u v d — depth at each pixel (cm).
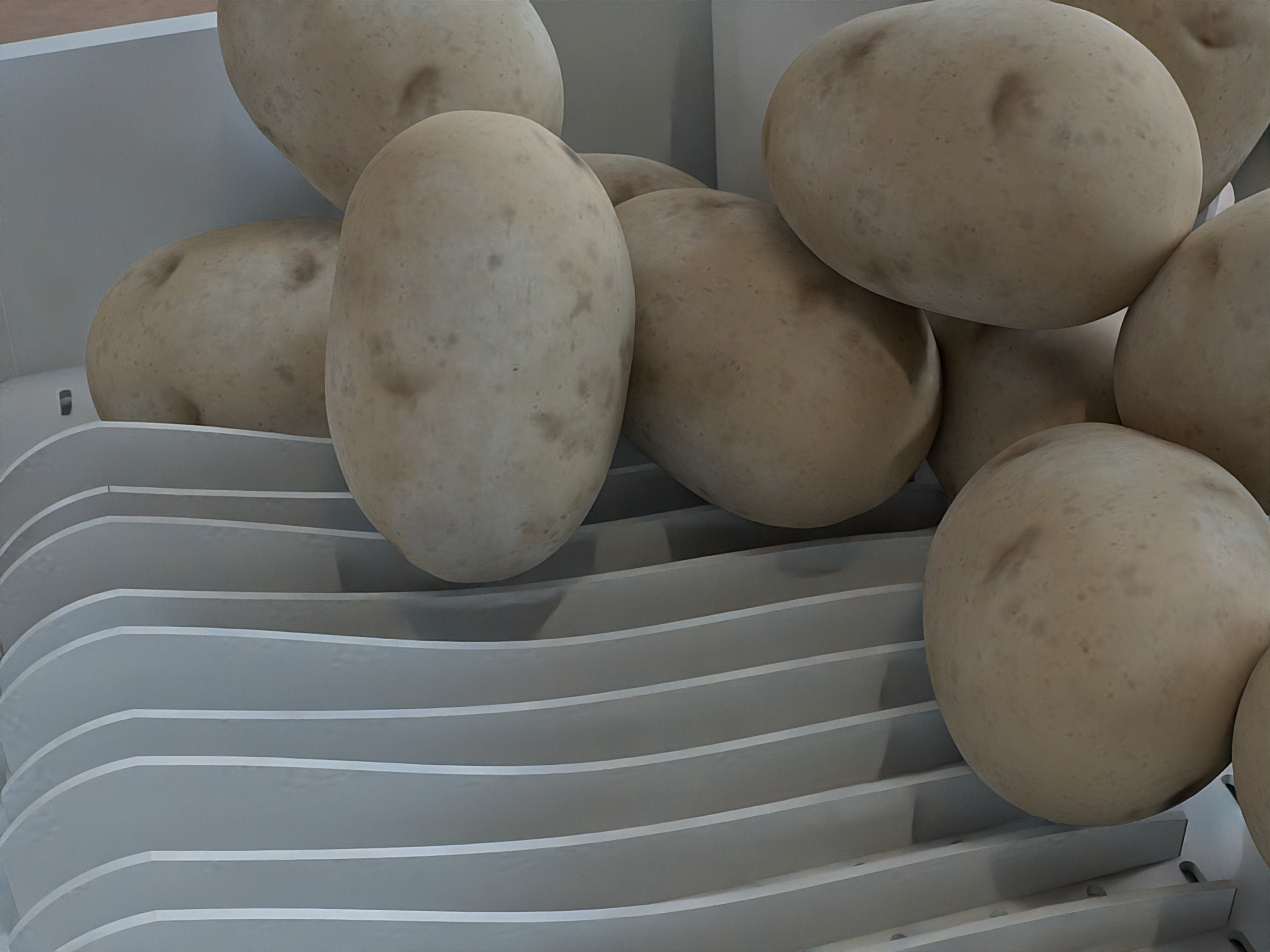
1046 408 40.3
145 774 34.0
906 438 40.6
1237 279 34.8
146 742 36.1
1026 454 36.3
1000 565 33.8
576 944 33.6
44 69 49.4
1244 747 30.7
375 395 37.1
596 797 37.2
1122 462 34.1
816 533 45.1
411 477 37.3
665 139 54.9
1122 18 41.0
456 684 39.8
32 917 32.6
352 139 44.3
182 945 31.2
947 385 42.2
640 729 39.1
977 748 33.6
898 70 37.6
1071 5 41.5
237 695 38.5
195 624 39.6
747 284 40.7
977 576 34.2
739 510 41.8
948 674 34.1
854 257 39.0
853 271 39.5
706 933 34.3
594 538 43.5
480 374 36.5
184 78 50.5
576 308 37.2
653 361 41.0
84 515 42.0
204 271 45.1
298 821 35.5
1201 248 36.0
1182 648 31.6
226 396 44.3
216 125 51.3
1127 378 37.3
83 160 50.8
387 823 36.1
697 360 40.4
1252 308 34.5
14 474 43.1
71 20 79.5
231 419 44.4
